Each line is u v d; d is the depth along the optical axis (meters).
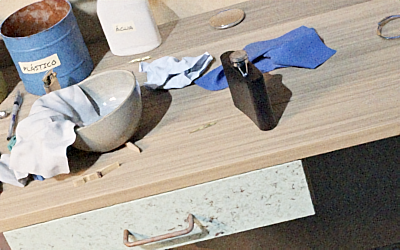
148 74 1.599
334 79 1.447
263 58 1.549
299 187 1.387
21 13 1.696
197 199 1.396
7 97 1.708
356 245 2.091
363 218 2.046
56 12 1.701
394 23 1.524
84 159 1.471
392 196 2.012
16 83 1.737
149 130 1.483
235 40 1.629
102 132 1.406
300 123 1.381
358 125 1.337
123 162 1.434
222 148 1.388
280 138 1.366
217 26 1.676
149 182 1.375
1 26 1.658
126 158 1.440
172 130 1.467
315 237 2.075
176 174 1.370
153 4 1.744
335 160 1.955
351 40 1.521
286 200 1.400
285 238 2.075
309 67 1.485
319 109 1.395
